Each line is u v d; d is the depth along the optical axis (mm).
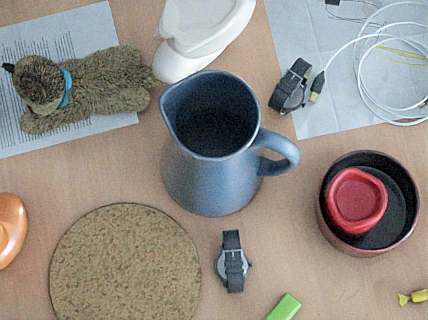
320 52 1283
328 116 1258
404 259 1206
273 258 1204
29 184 1227
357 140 1249
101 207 1210
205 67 1275
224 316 1183
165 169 1175
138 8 1298
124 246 1196
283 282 1196
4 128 1247
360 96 1263
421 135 1253
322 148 1246
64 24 1290
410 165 1241
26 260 1199
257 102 1054
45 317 1179
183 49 1146
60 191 1225
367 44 1288
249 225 1216
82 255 1192
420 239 1213
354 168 1154
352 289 1194
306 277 1198
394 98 1266
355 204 1157
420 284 1197
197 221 1216
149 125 1251
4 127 1248
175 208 1221
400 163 1186
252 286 1194
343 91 1268
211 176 1098
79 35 1286
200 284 1184
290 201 1225
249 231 1213
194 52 1177
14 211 1174
